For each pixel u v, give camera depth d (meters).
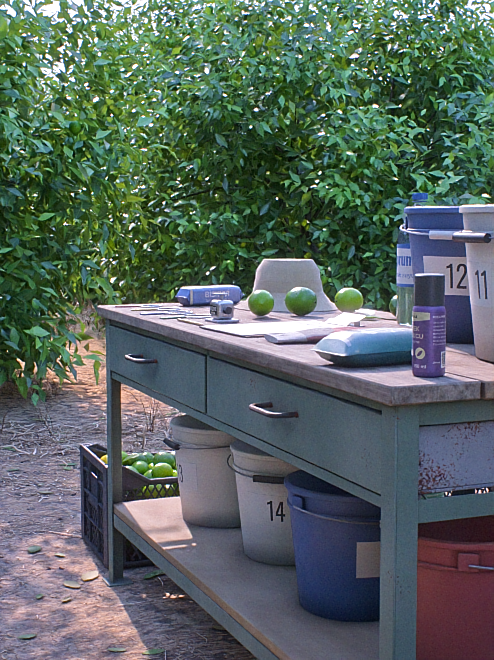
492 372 1.747
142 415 5.657
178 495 3.324
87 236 6.467
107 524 3.201
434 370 1.684
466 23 8.384
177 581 2.588
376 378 1.680
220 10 7.612
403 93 8.162
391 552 1.651
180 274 7.788
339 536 2.162
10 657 2.585
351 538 2.157
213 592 2.374
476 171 7.616
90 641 2.678
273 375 2.035
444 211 2.095
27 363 5.908
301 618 2.214
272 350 2.032
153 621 2.812
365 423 1.710
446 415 1.663
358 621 2.194
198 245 7.392
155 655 2.591
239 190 8.129
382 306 7.392
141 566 3.255
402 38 8.371
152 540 2.760
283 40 7.182
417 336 1.688
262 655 2.134
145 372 2.741
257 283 2.941
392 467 1.638
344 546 2.163
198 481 2.846
